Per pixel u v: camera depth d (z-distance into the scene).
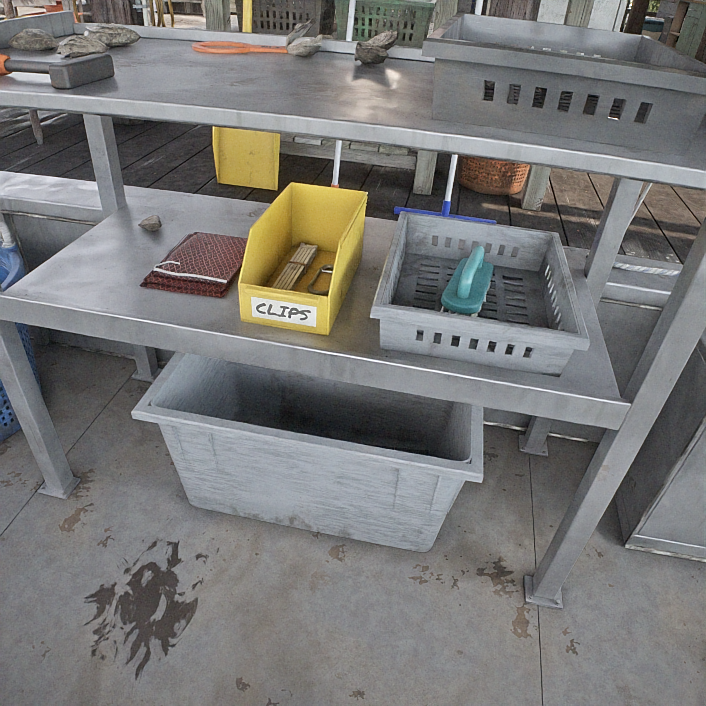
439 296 0.930
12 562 0.996
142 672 0.861
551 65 0.506
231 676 0.867
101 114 0.614
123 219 1.115
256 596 0.981
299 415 1.322
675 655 0.928
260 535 1.084
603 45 0.793
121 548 1.039
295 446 0.892
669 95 0.506
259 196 2.499
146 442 1.262
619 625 0.971
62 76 0.597
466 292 0.837
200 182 2.603
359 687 0.866
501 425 1.373
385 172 2.870
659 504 1.021
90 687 0.835
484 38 0.826
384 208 2.470
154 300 0.876
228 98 0.603
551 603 0.995
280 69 0.763
